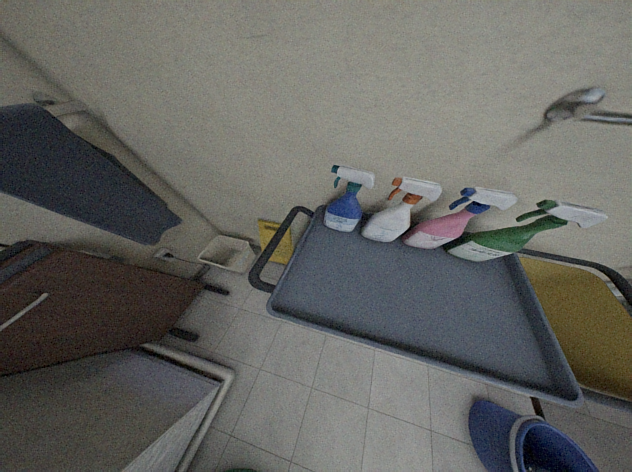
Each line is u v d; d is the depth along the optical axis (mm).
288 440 775
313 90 322
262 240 1084
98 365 705
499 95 263
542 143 304
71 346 551
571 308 497
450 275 460
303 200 661
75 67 406
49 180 436
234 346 997
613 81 224
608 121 214
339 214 461
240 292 1199
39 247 446
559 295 530
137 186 610
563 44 209
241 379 905
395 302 411
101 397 557
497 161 350
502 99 266
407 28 229
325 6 230
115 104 476
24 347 454
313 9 235
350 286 435
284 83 324
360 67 276
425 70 260
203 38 295
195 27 284
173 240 991
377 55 259
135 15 291
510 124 291
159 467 540
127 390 618
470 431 797
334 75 294
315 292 423
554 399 284
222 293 1161
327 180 528
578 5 185
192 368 922
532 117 276
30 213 503
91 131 557
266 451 754
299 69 299
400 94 294
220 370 881
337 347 1004
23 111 378
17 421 421
